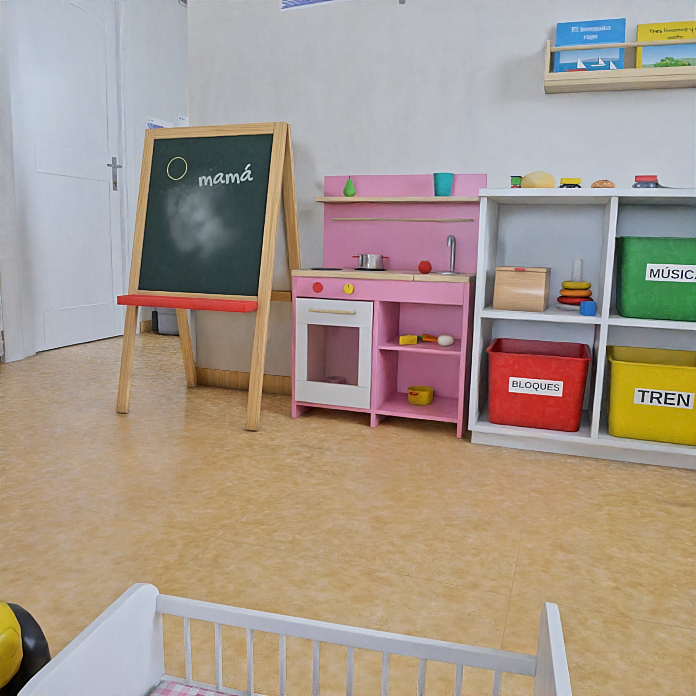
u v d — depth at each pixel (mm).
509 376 1904
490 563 1234
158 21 4029
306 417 2233
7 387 2571
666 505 1522
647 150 1993
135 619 699
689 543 1325
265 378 2574
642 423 1801
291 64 2353
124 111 3794
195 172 2192
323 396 2160
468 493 1581
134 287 2240
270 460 1790
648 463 1813
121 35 3715
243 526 1374
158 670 757
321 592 1121
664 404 1769
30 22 3131
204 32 2453
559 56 1998
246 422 2061
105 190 3752
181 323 2548
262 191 2100
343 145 2331
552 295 2133
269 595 1107
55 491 1535
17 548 1247
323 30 2292
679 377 1742
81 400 2395
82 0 3437
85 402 2367
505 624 1033
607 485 1647
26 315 3205
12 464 1707
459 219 2185
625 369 1789
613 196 1703
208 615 726
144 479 1627
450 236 2117
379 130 2277
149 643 732
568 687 485
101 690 640
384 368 2186
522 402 1907
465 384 2026
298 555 1252
